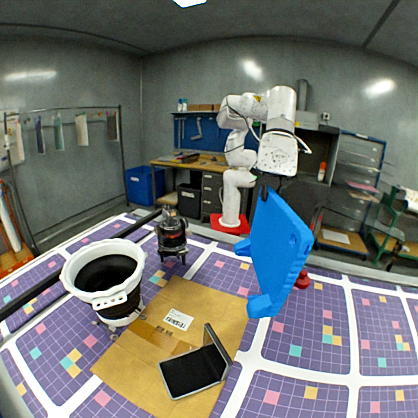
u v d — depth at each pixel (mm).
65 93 1892
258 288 602
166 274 655
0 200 1316
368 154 1947
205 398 282
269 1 1098
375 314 428
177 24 1735
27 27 827
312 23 1299
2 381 156
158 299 543
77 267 439
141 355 369
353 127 1928
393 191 1664
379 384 210
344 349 351
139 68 2898
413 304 401
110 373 308
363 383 236
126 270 537
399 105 1444
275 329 452
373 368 263
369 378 241
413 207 1420
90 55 1962
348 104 1843
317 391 263
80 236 833
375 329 376
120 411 228
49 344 328
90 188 2743
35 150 1771
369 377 244
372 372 253
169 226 623
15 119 1379
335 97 1893
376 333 362
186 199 2837
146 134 3461
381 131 1738
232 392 297
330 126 1590
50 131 1892
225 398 284
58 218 2300
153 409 247
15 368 212
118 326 440
